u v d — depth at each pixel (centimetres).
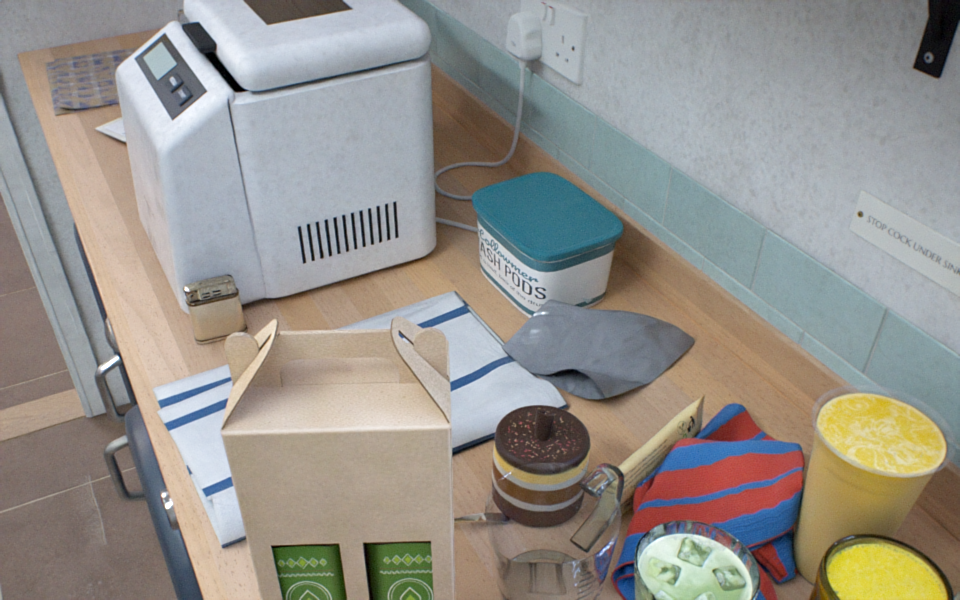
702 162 96.6
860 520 68.4
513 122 131.1
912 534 79.9
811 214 84.9
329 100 96.7
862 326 82.8
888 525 68.7
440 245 118.6
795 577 76.8
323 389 54.3
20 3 170.5
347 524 56.9
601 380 93.0
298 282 108.3
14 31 172.8
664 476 79.2
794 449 77.1
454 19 138.9
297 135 97.4
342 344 52.6
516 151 131.2
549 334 98.5
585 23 108.0
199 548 80.9
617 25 103.1
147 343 104.1
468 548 79.9
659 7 95.7
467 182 131.4
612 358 98.1
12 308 265.6
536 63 121.4
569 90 116.0
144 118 97.6
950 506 78.9
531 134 127.3
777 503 74.1
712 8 88.7
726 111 91.1
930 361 77.1
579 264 101.1
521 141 129.0
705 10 89.6
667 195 103.3
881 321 80.7
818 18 77.6
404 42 96.8
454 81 144.4
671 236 104.6
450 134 143.6
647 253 108.6
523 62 119.6
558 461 77.1
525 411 82.2
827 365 88.3
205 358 101.7
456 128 145.1
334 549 59.8
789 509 73.7
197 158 94.4
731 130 91.2
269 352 51.2
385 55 96.7
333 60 94.4
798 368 90.9
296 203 102.1
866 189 78.3
